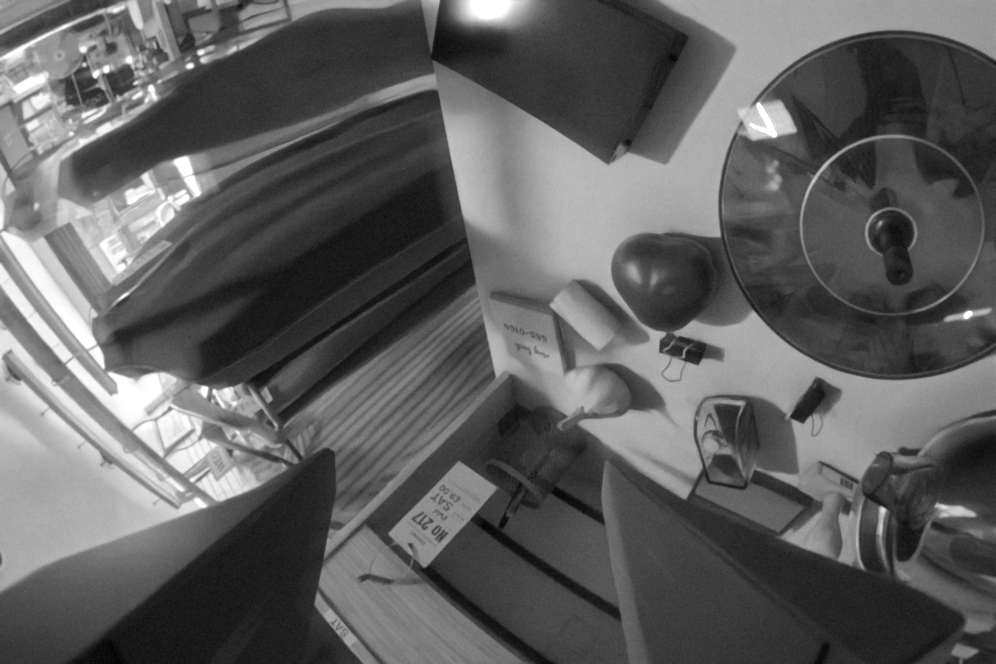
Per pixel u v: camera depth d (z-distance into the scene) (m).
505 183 0.305
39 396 1.774
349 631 0.275
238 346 0.294
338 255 0.344
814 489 0.245
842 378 0.203
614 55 0.166
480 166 0.311
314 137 0.670
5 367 1.584
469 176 0.326
